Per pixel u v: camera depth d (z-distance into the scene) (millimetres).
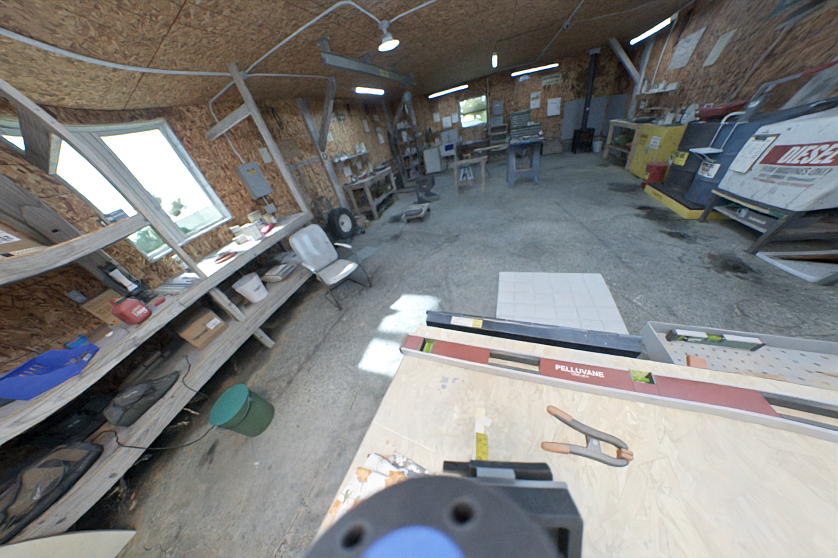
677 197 2434
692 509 259
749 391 318
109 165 1570
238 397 1416
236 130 2492
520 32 2687
